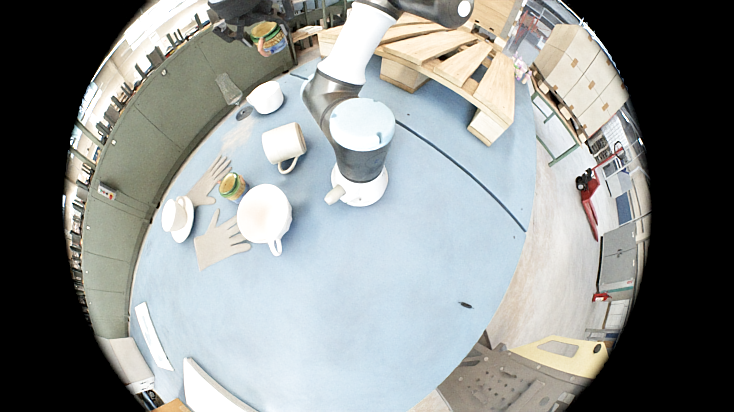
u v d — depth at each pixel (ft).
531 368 0.524
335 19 5.291
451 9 0.240
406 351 0.936
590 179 2.528
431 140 1.459
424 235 1.201
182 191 1.289
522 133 1.629
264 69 3.773
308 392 0.788
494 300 1.024
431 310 1.034
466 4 0.201
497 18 1.390
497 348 1.265
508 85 1.288
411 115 1.551
